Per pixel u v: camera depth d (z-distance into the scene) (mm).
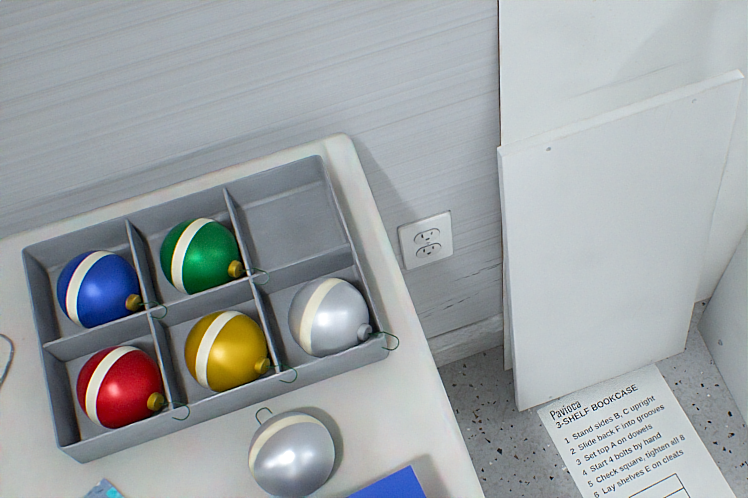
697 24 999
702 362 1592
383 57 885
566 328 1396
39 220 914
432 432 786
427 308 1411
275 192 874
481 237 1273
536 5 890
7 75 746
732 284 1413
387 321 828
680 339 1555
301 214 870
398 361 813
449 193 1143
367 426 789
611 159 1118
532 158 1067
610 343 1481
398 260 1246
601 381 1576
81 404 748
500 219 1248
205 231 792
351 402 798
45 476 777
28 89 766
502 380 1586
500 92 978
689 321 1515
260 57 828
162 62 792
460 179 1124
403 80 925
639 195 1195
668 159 1156
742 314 1414
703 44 1031
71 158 854
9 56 730
